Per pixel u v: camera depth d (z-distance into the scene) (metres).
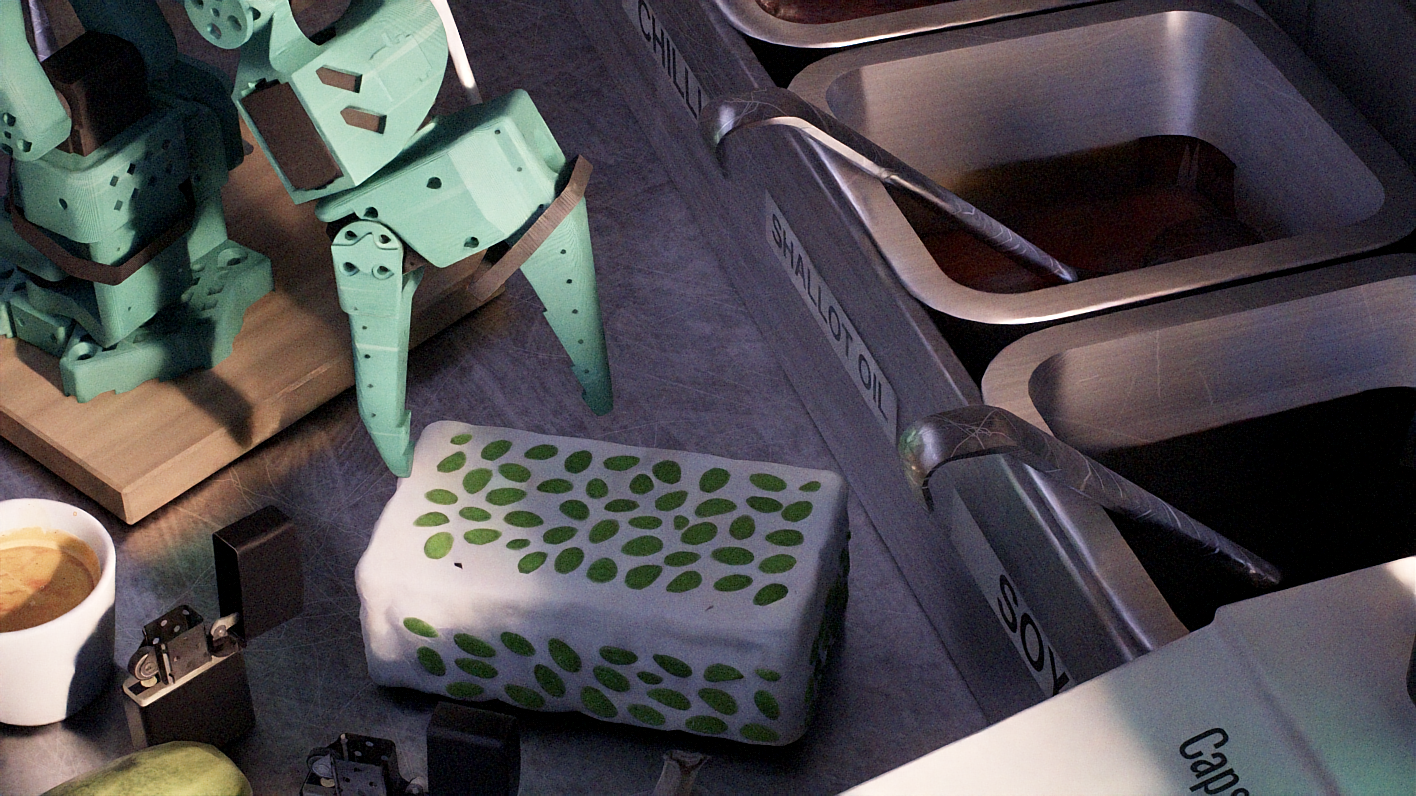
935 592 0.886
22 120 0.876
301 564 0.846
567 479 0.880
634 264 1.050
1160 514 0.781
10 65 0.872
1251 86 0.972
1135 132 1.008
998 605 0.828
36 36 1.174
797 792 0.844
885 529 0.922
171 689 0.832
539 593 0.839
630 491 0.876
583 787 0.847
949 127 0.981
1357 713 0.609
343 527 0.939
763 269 0.993
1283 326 0.856
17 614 0.856
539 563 0.850
